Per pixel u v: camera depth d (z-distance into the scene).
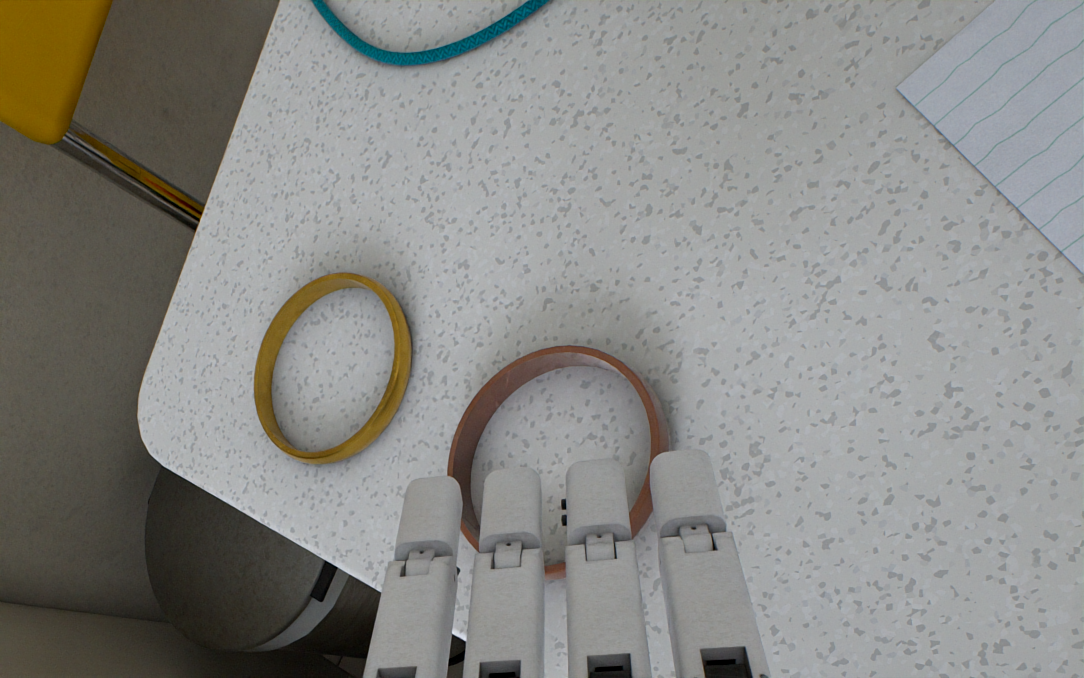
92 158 0.618
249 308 0.355
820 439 0.240
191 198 0.677
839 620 0.236
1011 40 0.220
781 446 0.245
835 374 0.239
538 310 0.287
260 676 1.055
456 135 0.307
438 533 0.209
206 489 0.365
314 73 0.343
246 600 0.832
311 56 0.344
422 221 0.313
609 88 0.277
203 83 0.818
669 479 0.207
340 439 0.328
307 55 0.345
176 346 0.377
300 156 0.345
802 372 0.243
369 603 0.898
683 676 0.162
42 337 0.818
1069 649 0.209
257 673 1.061
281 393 0.344
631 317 0.270
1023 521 0.215
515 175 0.294
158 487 0.914
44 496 0.895
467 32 0.306
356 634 0.932
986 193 0.222
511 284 0.293
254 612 0.831
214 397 0.364
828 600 0.237
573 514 0.205
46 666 0.804
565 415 0.280
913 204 0.231
